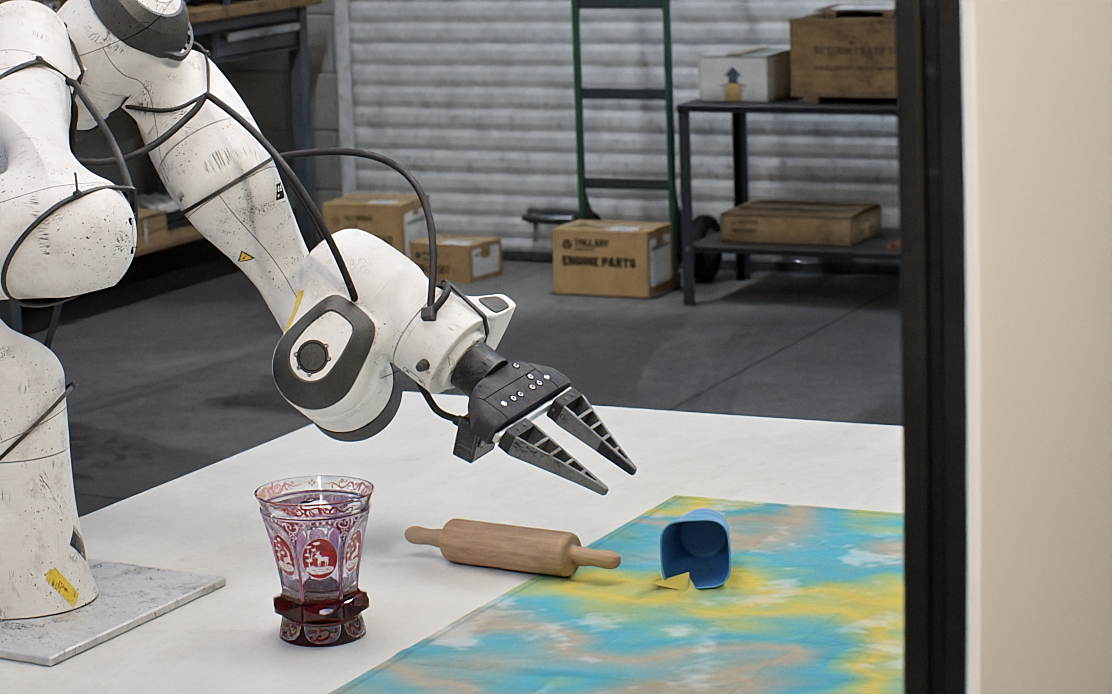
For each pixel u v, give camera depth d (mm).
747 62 7823
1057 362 1230
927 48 1121
